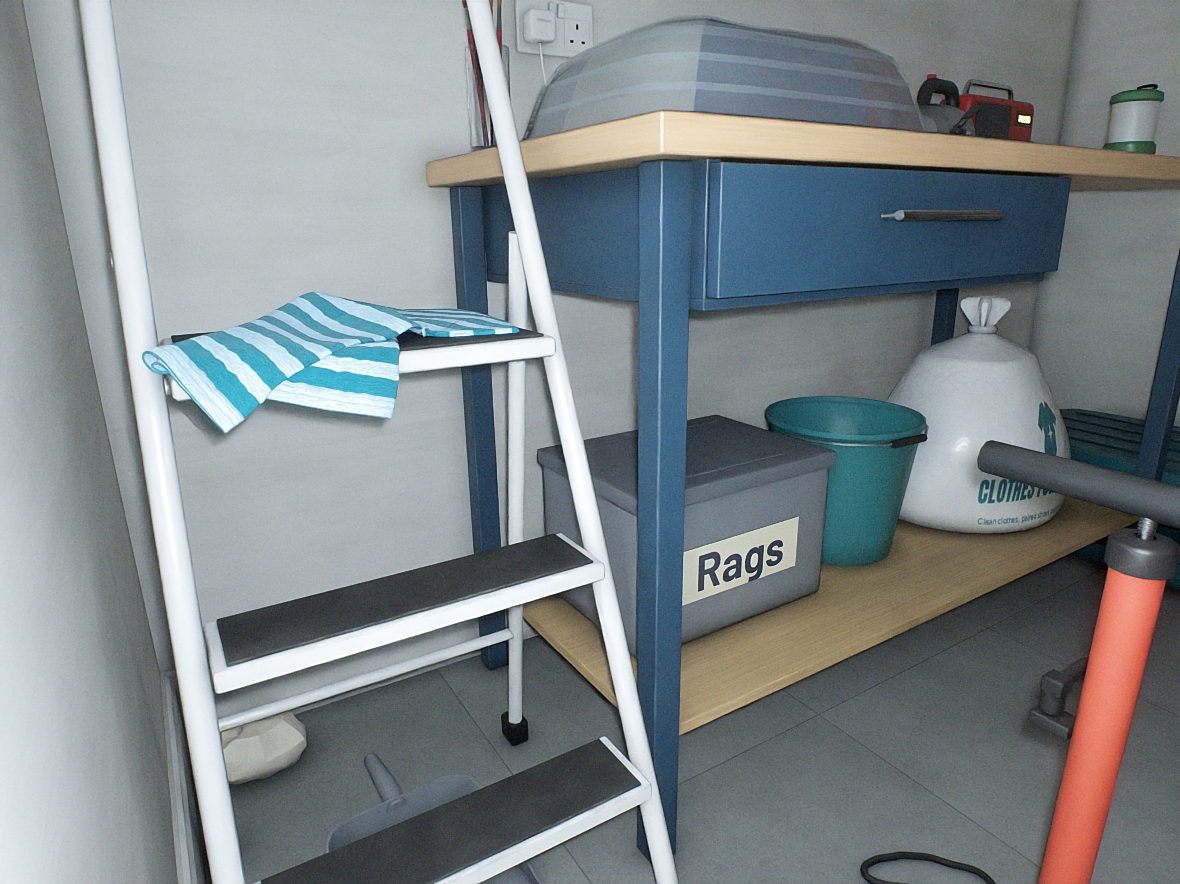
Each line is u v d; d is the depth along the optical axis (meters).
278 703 0.920
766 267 0.747
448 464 1.313
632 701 0.806
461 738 1.192
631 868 0.945
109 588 0.693
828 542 1.320
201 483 1.105
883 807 1.035
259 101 1.025
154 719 0.887
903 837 0.983
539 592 0.735
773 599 1.170
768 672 1.021
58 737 0.357
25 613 0.340
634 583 1.017
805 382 1.751
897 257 0.851
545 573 0.741
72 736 0.391
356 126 1.099
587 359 1.414
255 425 1.126
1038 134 2.013
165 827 0.760
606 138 0.716
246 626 0.649
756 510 1.098
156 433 0.605
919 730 1.191
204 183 1.014
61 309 0.726
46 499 0.452
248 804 1.057
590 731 1.205
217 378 0.589
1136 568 0.509
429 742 1.184
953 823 1.003
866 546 1.316
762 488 1.093
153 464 0.603
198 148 1.000
